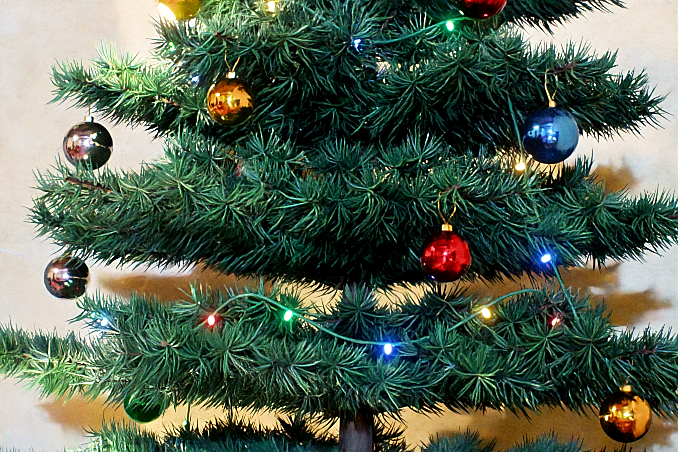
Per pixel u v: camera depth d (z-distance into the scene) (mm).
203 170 1633
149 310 1666
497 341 1609
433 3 1744
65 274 1873
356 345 1602
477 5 1554
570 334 1413
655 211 1546
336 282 1797
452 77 1495
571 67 1519
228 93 1491
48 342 1672
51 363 1631
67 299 1891
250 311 1524
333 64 1570
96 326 1739
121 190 1529
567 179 1645
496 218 1488
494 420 2345
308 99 1673
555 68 1538
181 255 1737
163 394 1542
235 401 1671
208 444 1921
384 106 1616
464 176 1391
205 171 1615
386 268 1714
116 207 1609
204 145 1589
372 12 1715
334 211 1458
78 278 1879
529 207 1491
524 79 1553
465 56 1494
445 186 1401
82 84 1739
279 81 1660
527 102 1641
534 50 1860
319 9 1616
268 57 1521
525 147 1535
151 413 2088
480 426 2347
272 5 1608
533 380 1471
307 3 1754
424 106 1600
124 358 1472
